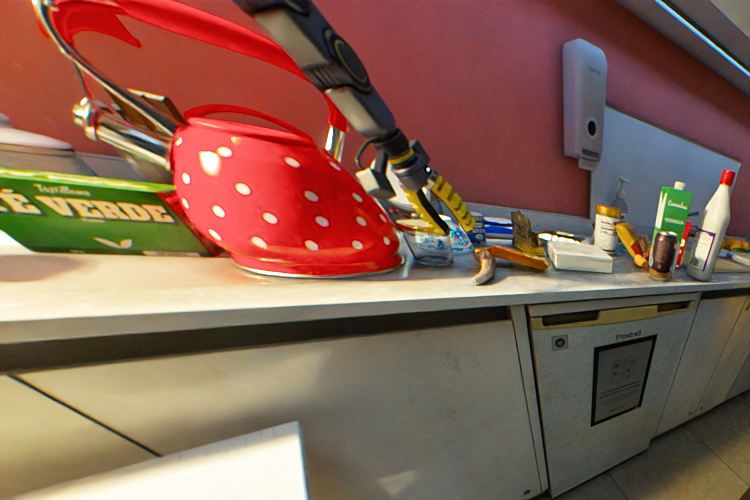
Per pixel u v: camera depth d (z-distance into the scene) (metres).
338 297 0.353
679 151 1.068
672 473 1.281
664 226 0.688
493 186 0.803
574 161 0.888
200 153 0.297
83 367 0.273
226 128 0.302
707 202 1.311
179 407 0.328
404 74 0.595
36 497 0.272
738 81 1.008
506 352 0.551
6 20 0.377
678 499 1.177
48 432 0.284
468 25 0.606
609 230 0.820
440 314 0.478
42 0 0.233
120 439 0.316
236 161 0.305
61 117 0.430
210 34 0.285
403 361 0.446
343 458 0.484
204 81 0.477
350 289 0.375
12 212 0.289
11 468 0.283
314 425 0.426
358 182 0.402
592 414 0.854
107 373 0.283
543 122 0.782
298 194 0.335
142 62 0.441
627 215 1.101
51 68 0.408
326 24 0.270
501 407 0.631
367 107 0.308
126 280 0.299
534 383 0.648
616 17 0.741
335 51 0.274
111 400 0.295
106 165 0.464
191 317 0.283
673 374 1.048
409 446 0.549
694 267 0.790
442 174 0.724
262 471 0.329
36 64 0.401
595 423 0.897
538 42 0.684
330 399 0.417
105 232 0.323
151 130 0.352
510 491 0.865
